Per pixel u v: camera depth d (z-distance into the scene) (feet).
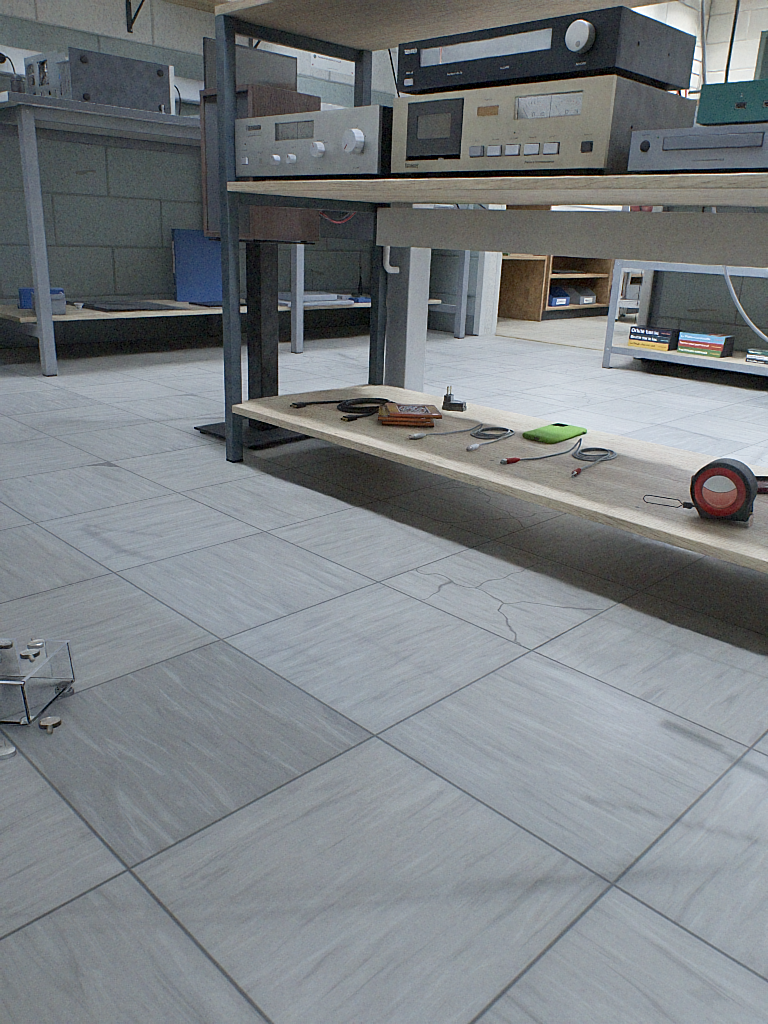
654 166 3.640
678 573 4.604
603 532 5.200
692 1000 2.008
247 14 5.352
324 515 5.296
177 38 11.939
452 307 14.516
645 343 11.640
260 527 5.038
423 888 2.317
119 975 2.011
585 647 3.724
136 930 2.140
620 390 10.168
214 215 6.615
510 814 2.628
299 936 2.143
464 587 4.304
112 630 3.698
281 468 6.286
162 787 2.685
